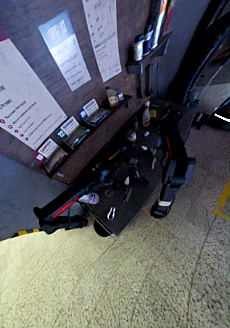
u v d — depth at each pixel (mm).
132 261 1019
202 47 679
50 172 485
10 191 471
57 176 683
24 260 1411
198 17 988
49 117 440
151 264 948
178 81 819
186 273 851
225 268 821
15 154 395
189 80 760
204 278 821
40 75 313
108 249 1178
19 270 1365
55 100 414
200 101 1229
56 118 470
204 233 934
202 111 1305
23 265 1379
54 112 444
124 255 1083
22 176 498
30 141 426
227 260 834
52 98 397
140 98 929
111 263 1071
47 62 308
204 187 1148
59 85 385
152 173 682
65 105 466
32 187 587
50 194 751
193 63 712
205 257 862
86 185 364
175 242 980
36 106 365
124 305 883
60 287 1101
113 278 985
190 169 247
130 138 836
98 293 969
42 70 310
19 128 358
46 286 1155
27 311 1128
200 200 1097
